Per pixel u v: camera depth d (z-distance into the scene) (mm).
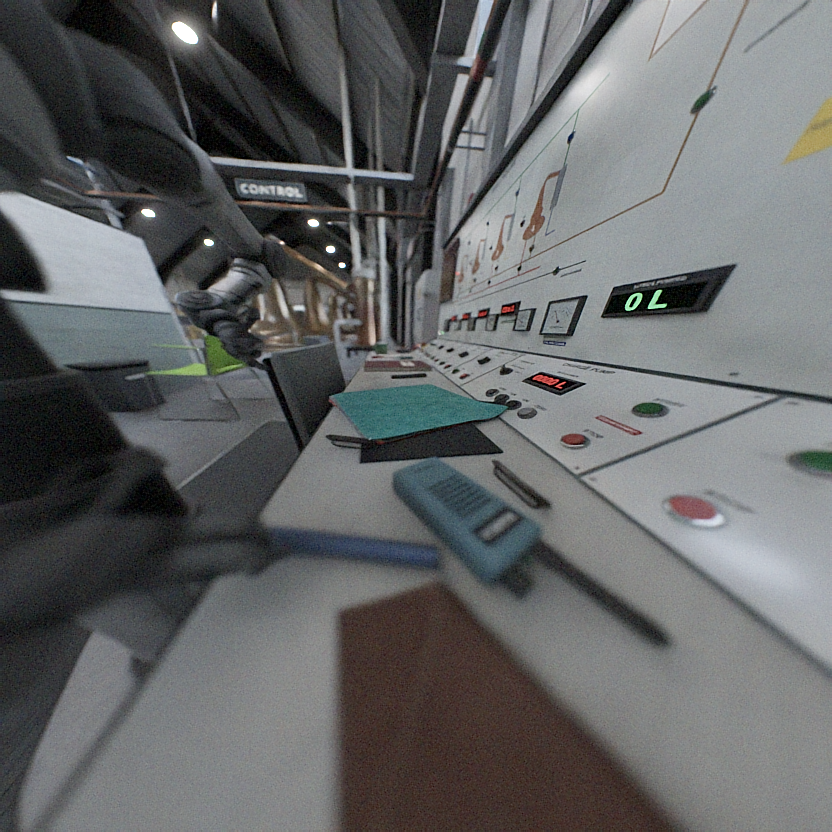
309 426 582
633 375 338
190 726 90
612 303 369
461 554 150
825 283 195
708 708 97
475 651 109
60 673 496
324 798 77
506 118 1098
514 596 128
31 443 199
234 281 402
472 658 107
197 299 339
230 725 91
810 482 160
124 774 80
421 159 1892
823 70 194
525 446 319
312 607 130
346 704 96
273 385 523
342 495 218
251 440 1534
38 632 69
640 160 334
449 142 1321
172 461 1284
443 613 122
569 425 315
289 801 76
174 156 230
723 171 252
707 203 265
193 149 267
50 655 68
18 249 180
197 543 337
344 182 2208
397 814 74
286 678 103
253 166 2016
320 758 84
